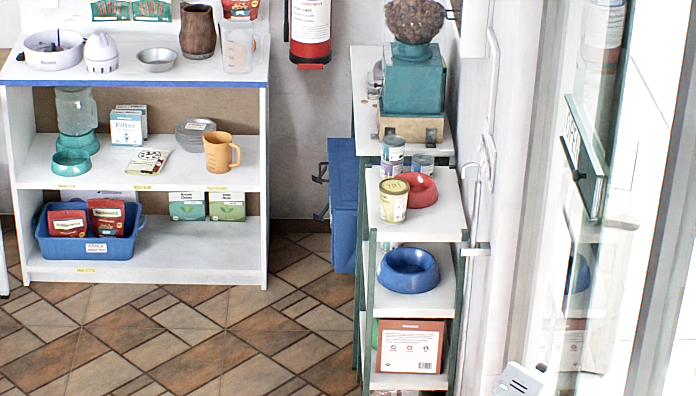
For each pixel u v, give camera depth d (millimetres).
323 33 4363
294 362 4222
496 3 3059
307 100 4664
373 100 4062
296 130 4725
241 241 4718
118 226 4667
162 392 4062
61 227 4567
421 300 3583
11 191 4835
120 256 4563
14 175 4341
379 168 3729
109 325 4374
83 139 4504
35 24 4469
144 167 4423
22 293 4527
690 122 1678
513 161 2910
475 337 3358
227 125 4685
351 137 4583
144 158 4488
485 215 3212
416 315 3555
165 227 4791
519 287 3025
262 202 4411
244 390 4084
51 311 4435
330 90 4646
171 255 4621
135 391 4061
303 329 4388
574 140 2439
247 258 4617
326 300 4545
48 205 4711
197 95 4622
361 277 3922
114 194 4740
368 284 3498
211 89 4611
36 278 4592
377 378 3689
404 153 3775
